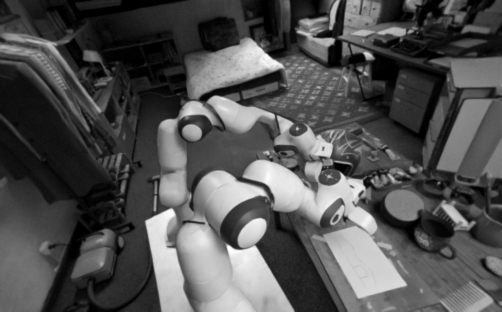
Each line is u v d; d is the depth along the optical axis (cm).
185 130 88.0
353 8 385.4
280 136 104.9
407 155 255.7
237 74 391.0
